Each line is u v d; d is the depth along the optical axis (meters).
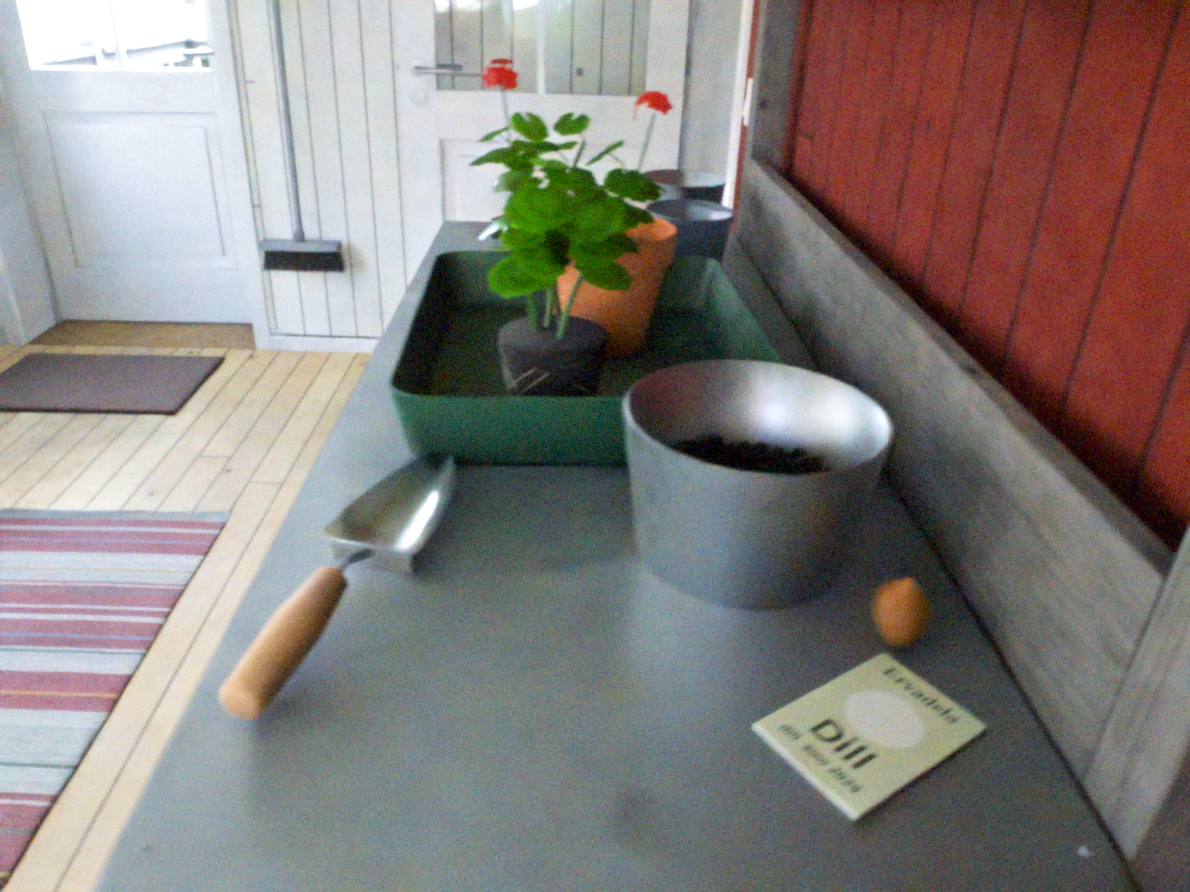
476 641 0.544
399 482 0.680
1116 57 0.551
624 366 0.930
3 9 2.903
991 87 0.720
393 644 0.539
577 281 0.756
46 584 1.958
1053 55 0.625
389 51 2.775
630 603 0.583
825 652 0.546
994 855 0.418
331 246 2.969
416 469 0.696
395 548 0.596
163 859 0.400
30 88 3.023
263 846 0.409
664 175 1.359
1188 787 0.395
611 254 0.722
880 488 0.729
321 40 2.755
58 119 3.086
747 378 0.677
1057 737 0.486
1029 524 0.523
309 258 3.006
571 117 0.748
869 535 0.665
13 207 3.101
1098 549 0.454
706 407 0.682
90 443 2.557
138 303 3.397
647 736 0.480
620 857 0.412
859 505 0.561
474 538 0.644
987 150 0.727
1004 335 0.695
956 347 0.661
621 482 0.723
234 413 2.764
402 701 0.496
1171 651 0.395
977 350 0.741
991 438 0.574
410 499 0.670
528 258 0.704
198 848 0.406
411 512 0.657
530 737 0.476
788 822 0.433
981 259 0.736
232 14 2.721
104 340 3.254
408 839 0.416
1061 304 0.613
